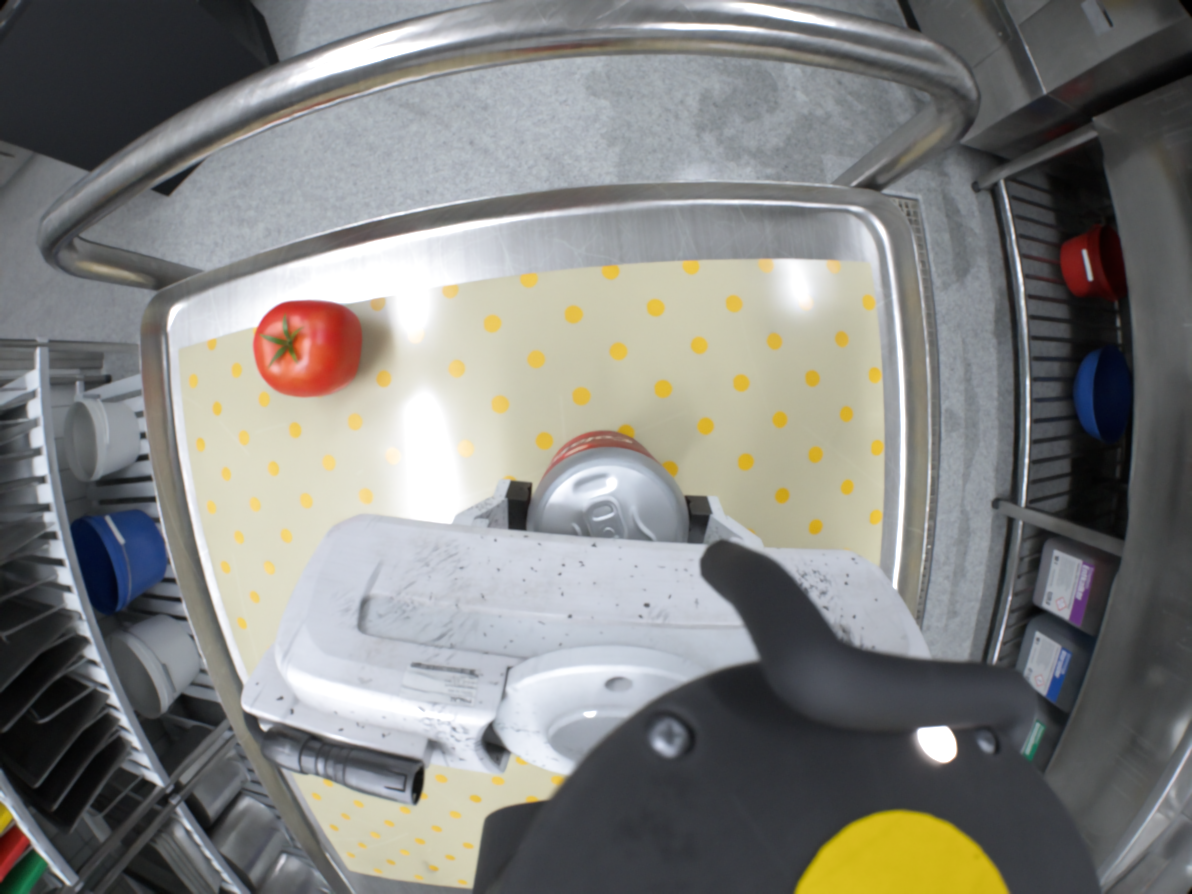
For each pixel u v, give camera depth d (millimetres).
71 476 903
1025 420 974
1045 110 564
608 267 254
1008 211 885
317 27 914
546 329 259
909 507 271
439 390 263
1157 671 453
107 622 967
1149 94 296
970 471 1117
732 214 252
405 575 129
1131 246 507
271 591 281
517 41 110
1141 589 548
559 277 255
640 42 114
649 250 255
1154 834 383
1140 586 552
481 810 308
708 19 106
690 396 264
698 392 264
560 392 264
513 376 262
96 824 587
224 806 929
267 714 92
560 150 1001
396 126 982
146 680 920
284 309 206
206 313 256
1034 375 1077
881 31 102
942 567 1157
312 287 256
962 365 1075
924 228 1022
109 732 566
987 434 1103
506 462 269
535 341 260
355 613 113
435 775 302
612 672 94
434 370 261
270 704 95
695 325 259
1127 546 605
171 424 265
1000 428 1100
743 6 103
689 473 270
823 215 252
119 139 647
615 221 253
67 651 545
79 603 578
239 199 995
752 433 267
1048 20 390
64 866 266
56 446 844
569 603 127
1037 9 399
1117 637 598
